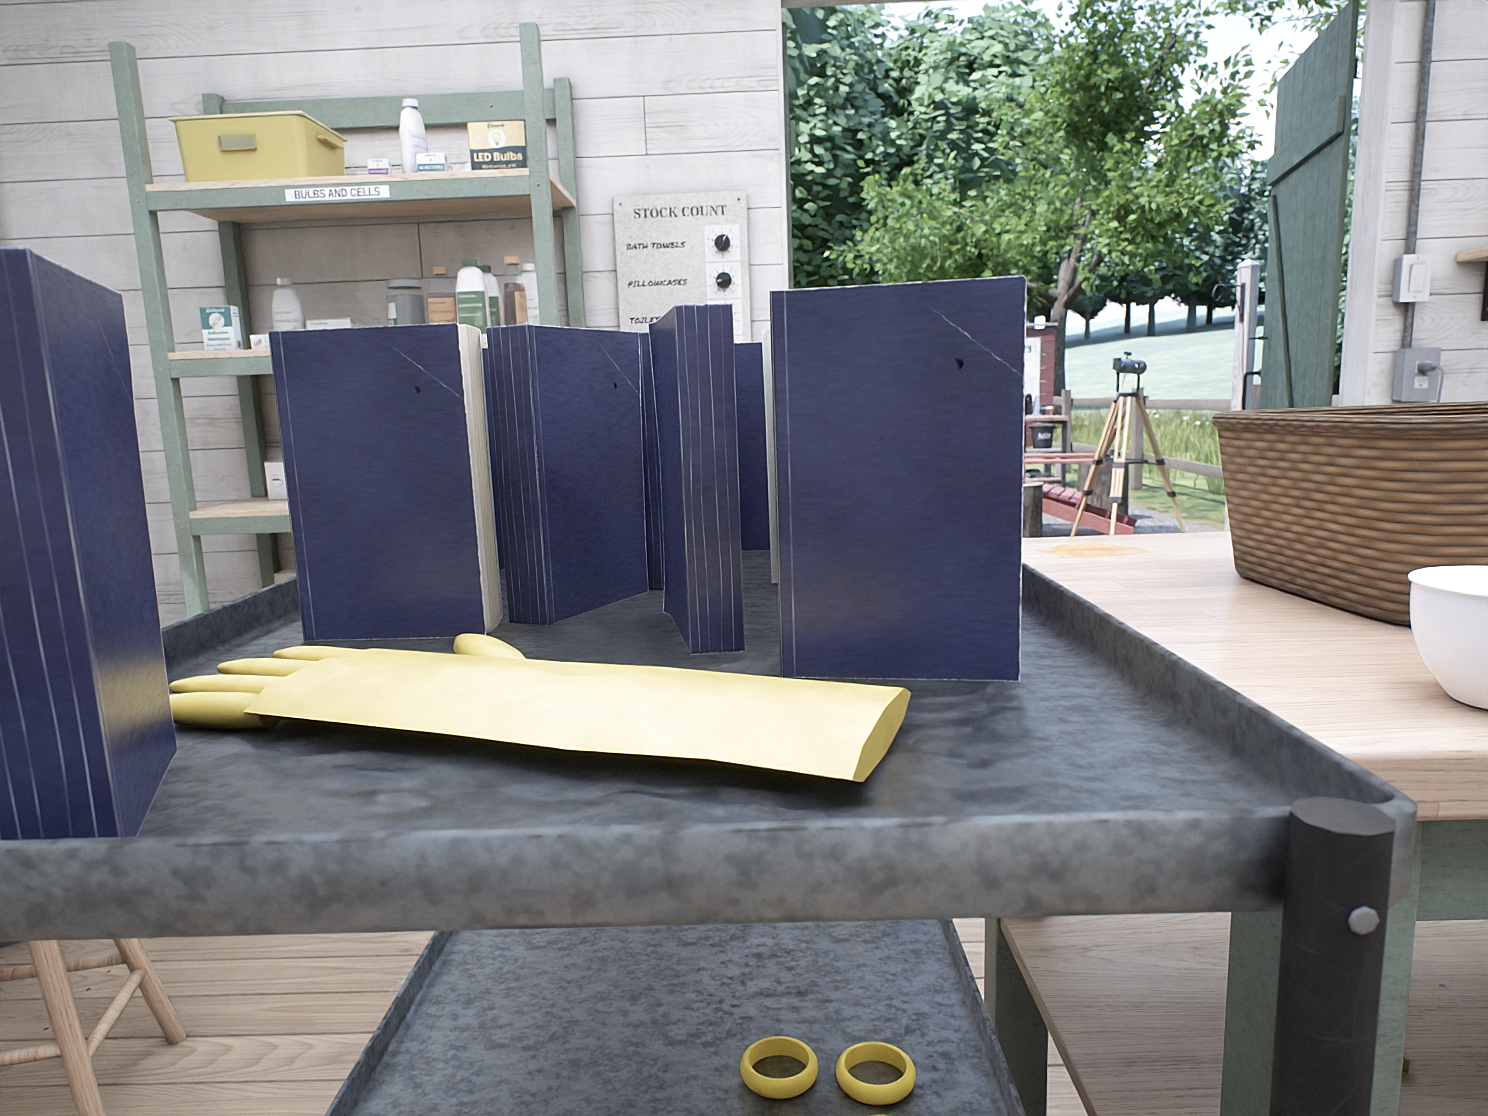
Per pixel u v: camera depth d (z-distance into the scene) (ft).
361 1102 2.370
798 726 1.117
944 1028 2.571
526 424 1.883
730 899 0.823
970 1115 2.259
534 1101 2.356
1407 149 8.053
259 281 8.401
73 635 0.916
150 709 1.168
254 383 8.472
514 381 1.877
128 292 8.436
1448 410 2.758
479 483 1.858
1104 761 1.141
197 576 7.521
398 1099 2.380
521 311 7.319
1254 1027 1.651
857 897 0.821
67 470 0.915
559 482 1.957
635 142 8.150
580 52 8.036
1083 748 1.185
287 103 8.063
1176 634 2.093
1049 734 1.237
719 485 1.641
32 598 0.897
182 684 1.484
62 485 0.896
